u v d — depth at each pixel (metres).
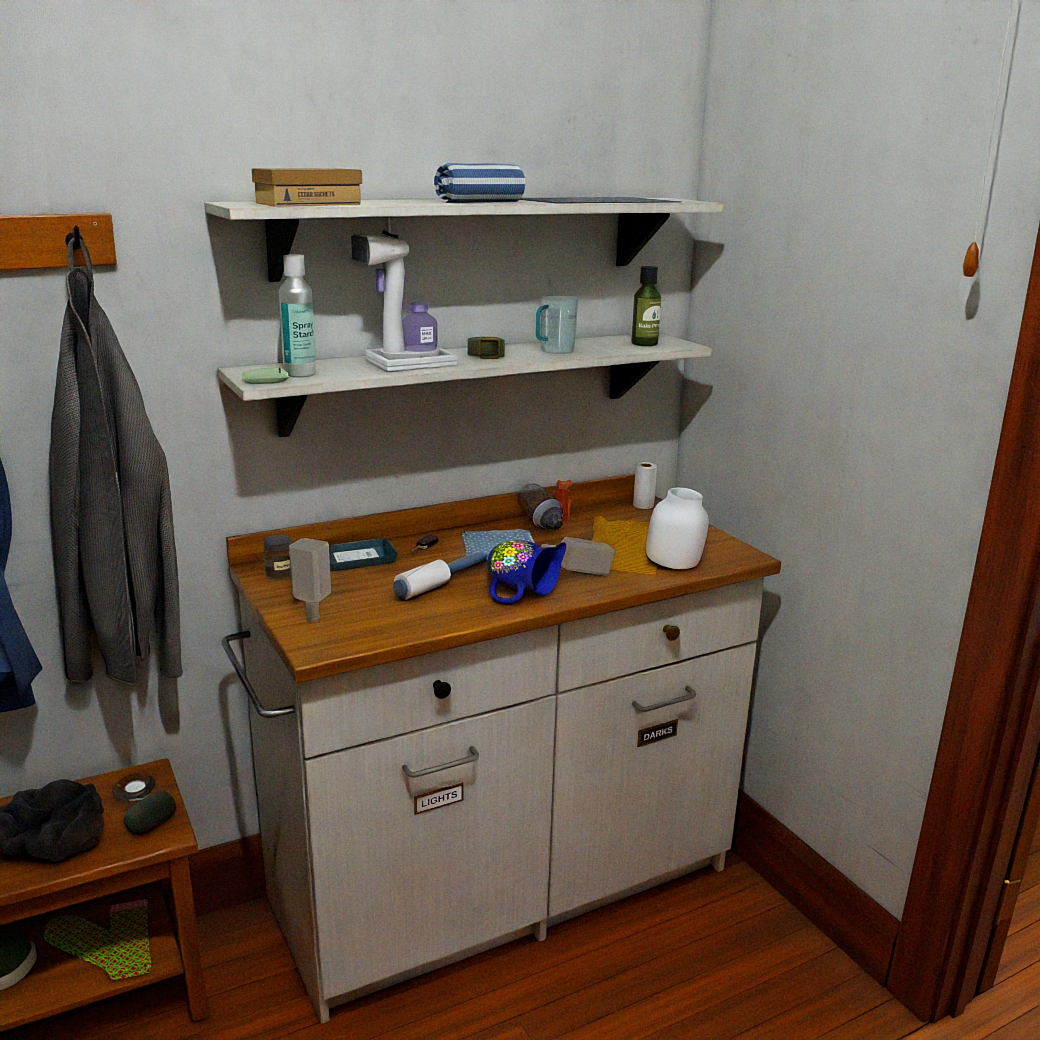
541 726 1.986
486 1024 2.005
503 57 1.979
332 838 1.832
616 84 2.115
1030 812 1.920
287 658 1.684
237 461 1.991
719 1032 1.995
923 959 1.991
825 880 2.230
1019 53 1.545
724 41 2.140
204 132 1.765
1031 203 1.569
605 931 2.256
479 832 2.000
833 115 1.904
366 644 1.730
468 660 1.847
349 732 1.774
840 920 2.200
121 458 1.740
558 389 2.294
